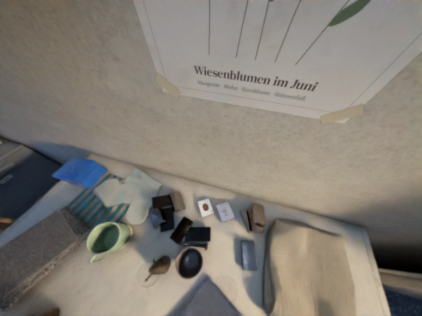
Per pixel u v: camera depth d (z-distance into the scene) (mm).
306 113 207
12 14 208
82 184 519
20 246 402
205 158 405
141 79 240
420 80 145
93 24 188
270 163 337
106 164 633
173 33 170
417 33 120
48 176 1083
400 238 489
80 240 441
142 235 466
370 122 193
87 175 532
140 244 451
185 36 170
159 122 325
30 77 320
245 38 155
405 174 251
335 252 411
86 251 437
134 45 196
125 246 447
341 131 216
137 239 459
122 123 374
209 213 500
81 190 557
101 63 236
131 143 460
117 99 300
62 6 181
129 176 586
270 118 233
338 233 435
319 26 133
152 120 326
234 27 150
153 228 479
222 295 376
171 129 335
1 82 373
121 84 262
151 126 348
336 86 169
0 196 883
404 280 435
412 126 183
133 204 517
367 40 132
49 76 299
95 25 188
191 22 157
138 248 444
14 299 350
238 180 466
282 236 425
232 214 497
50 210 509
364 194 335
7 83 368
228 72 190
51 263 392
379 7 115
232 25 149
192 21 156
